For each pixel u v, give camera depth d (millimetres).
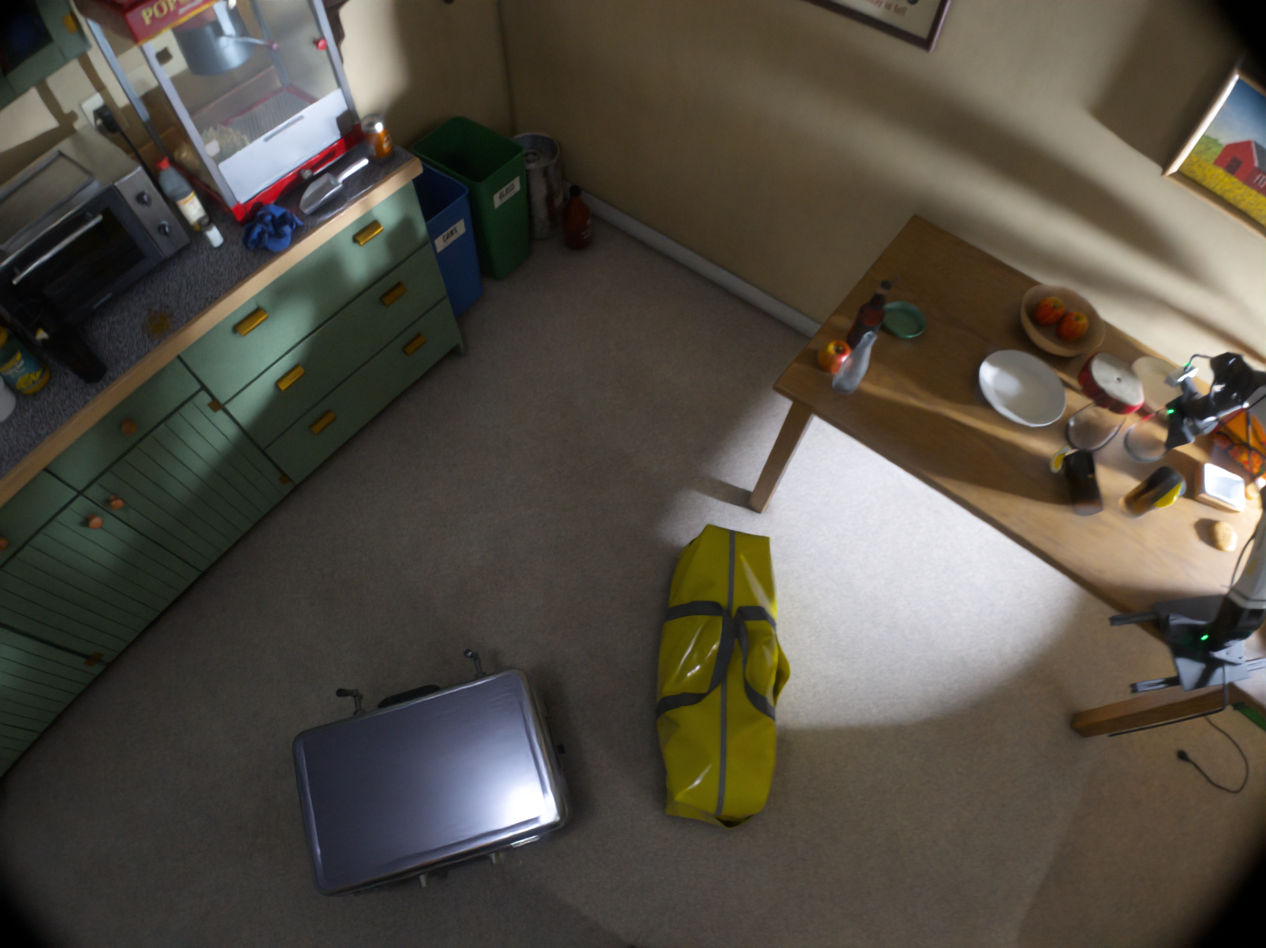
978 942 1638
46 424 1347
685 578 1849
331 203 1667
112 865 1693
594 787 1846
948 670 2002
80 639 1725
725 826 1715
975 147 1670
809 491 2293
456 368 2531
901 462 1503
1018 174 1644
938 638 2050
